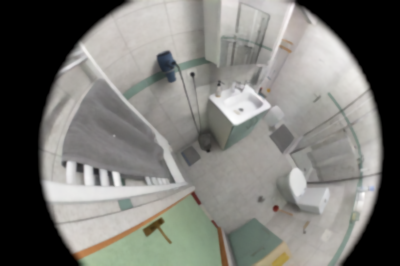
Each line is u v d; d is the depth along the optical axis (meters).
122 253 0.099
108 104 0.188
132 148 0.287
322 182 0.796
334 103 0.536
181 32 0.222
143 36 0.149
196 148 1.562
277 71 1.211
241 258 0.518
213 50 0.346
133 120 0.357
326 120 0.824
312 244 0.276
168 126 0.898
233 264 0.457
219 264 0.422
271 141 1.598
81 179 0.083
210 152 1.538
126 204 0.204
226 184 1.378
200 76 0.586
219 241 0.801
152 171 0.335
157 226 0.309
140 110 0.537
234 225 1.164
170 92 0.579
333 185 0.551
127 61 0.213
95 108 0.116
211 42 0.302
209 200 1.305
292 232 0.618
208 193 1.338
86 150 0.081
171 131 0.999
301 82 0.851
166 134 0.986
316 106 0.911
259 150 1.542
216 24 0.180
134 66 0.263
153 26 0.126
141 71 0.316
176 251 0.303
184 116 0.917
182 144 1.423
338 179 0.470
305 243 0.352
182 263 0.251
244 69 0.690
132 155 0.263
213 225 1.128
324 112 0.804
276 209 1.142
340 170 0.433
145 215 0.244
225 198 1.311
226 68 0.611
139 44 0.175
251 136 1.628
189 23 0.183
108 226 0.093
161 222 0.381
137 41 0.155
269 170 1.428
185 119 0.969
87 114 0.090
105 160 0.130
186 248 0.378
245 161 1.486
